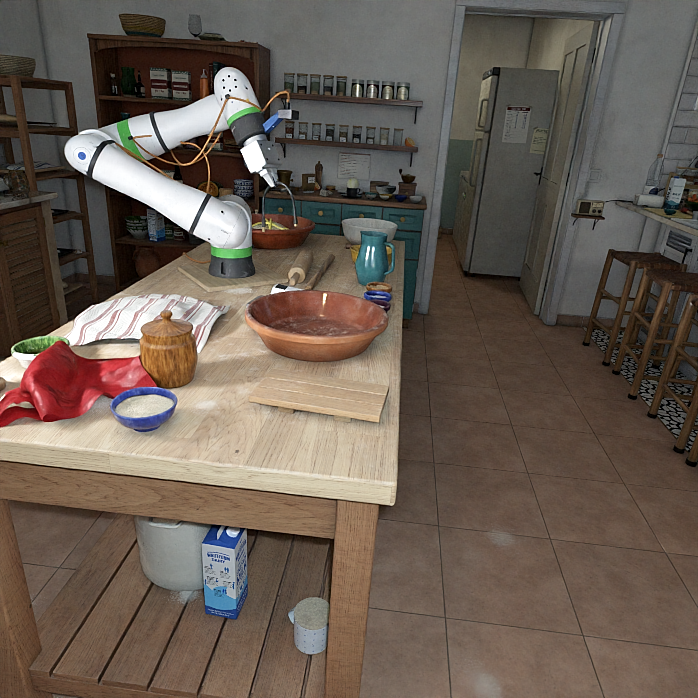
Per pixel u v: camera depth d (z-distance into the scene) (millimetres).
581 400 3018
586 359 3574
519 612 1667
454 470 2332
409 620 1614
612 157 3705
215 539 1258
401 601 1677
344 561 961
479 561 1852
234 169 3947
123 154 1484
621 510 2151
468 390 3047
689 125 3555
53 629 1292
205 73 3720
